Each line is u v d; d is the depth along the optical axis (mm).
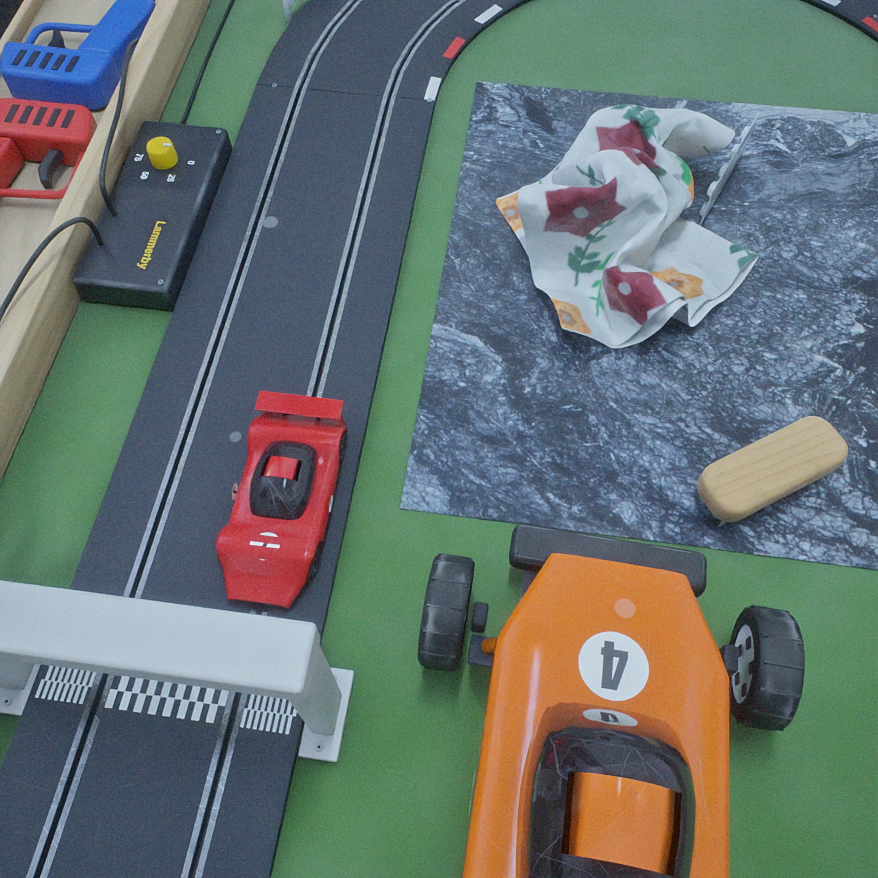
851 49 764
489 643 449
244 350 599
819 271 638
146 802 454
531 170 693
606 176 560
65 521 544
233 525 511
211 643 377
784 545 530
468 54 767
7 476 560
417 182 681
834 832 452
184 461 555
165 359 596
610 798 318
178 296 623
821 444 526
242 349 599
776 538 533
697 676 397
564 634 407
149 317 624
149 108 705
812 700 485
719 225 662
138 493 544
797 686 415
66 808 453
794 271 638
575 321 591
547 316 620
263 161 691
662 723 377
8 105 713
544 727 369
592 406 582
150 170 662
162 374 589
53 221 611
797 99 733
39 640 379
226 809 452
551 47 770
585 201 563
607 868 315
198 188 652
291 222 658
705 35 776
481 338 611
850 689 488
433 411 581
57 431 577
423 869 444
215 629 381
